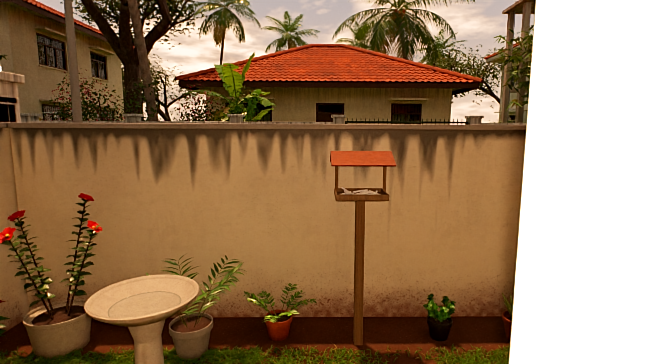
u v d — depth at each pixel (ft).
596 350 1.071
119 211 9.515
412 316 10.016
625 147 0.976
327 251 9.742
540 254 1.343
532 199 1.395
